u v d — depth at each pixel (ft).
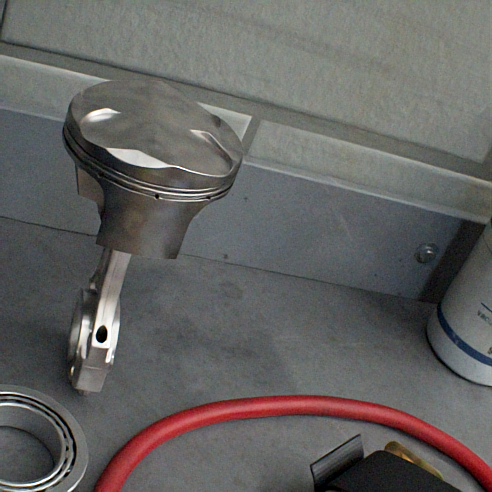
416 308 2.175
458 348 1.956
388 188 2.053
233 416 1.569
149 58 1.735
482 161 2.046
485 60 1.857
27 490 1.208
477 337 1.913
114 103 1.254
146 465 1.424
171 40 1.717
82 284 1.761
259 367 1.754
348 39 1.777
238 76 1.797
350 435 1.680
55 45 1.679
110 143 1.152
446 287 2.192
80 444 1.324
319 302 2.034
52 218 1.861
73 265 1.801
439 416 1.835
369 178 2.025
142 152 1.145
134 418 1.505
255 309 1.916
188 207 1.200
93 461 1.386
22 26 1.638
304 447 1.604
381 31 1.775
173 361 1.672
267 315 1.914
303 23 1.737
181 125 1.267
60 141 1.739
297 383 1.756
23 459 1.330
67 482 1.250
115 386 1.554
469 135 1.988
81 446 1.321
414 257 2.104
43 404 1.369
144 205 1.173
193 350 1.722
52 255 1.802
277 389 1.717
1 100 1.682
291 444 1.598
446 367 2.003
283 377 1.755
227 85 1.807
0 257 1.729
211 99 1.830
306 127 1.913
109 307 1.400
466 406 1.901
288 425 1.640
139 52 1.723
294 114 1.886
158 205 1.177
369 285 2.142
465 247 2.110
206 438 1.531
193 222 1.930
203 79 1.788
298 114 1.888
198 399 1.609
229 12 1.696
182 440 1.505
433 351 2.040
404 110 1.916
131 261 1.891
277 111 1.875
